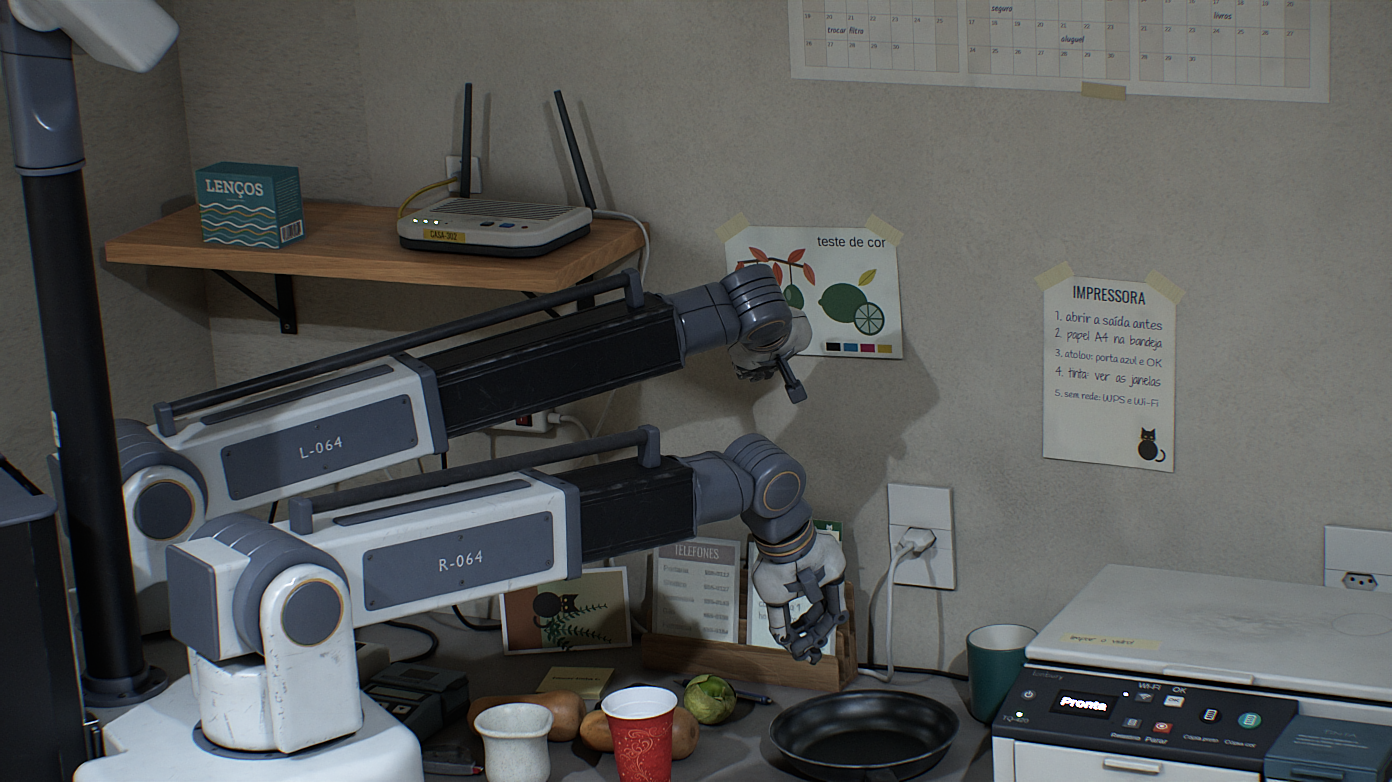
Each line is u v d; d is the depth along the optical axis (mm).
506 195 3651
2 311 3540
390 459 3050
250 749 2675
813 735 3415
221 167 3598
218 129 3808
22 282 3568
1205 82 3228
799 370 3545
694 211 3545
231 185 3568
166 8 3771
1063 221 3346
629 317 3139
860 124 3419
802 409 3559
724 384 3595
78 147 2681
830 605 3109
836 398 3535
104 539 2774
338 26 3685
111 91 3688
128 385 3762
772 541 3007
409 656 3739
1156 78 3251
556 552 2820
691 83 3498
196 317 3876
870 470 3543
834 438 3551
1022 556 3489
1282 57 3184
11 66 2646
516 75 3596
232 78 3776
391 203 3727
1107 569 3337
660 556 3633
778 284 3232
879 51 3382
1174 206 3285
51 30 2636
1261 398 3305
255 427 2981
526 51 3581
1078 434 3410
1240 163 3238
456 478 2782
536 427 3694
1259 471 3331
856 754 3368
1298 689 3024
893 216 3435
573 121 3581
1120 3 3244
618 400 3666
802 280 3507
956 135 3372
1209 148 3248
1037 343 3403
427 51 3640
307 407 3002
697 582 3615
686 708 3470
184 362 3860
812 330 3518
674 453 3653
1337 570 3315
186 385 3868
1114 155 3298
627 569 3732
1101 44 3266
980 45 3328
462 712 3545
